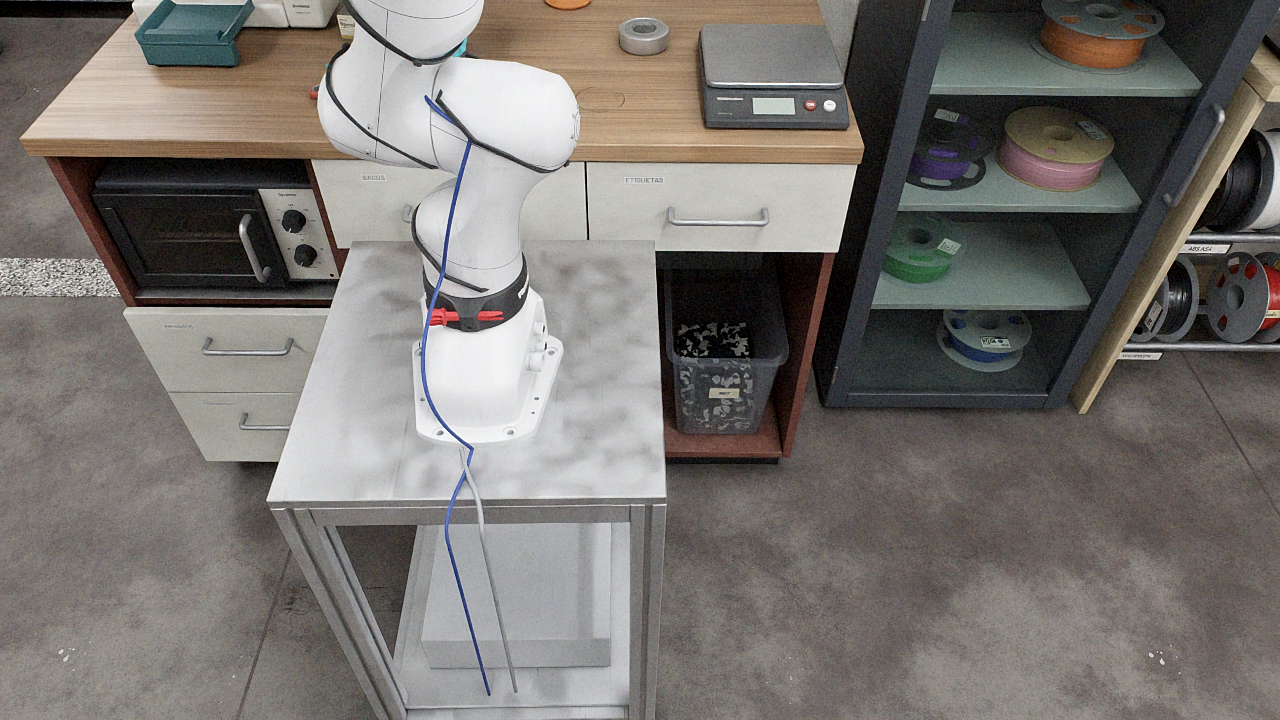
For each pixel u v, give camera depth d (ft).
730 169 4.211
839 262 6.064
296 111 4.257
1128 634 5.404
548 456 3.245
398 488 3.137
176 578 5.587
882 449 6.384
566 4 5.053
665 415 6.121
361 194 4.309
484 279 3.118
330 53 4.666
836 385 6.336
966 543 5.841
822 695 5.114
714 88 4.241
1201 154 4.808
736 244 4.541
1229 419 6.626
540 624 4.521
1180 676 5.222
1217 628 5.439
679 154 4.131
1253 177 5.317
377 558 5.706
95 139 4.068
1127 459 6.349
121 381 6.751
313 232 4.681
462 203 2.887
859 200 5.538
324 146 4.094
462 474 3.163
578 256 4.051
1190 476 6.250
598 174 4.229
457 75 2.670
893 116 4.824
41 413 6.519
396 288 3.881
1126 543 5.857
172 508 5.953
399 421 3.352
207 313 4.890
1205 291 7.206
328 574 3.459
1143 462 6.332
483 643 4.485
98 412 6.533
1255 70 4.769
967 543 5.841
